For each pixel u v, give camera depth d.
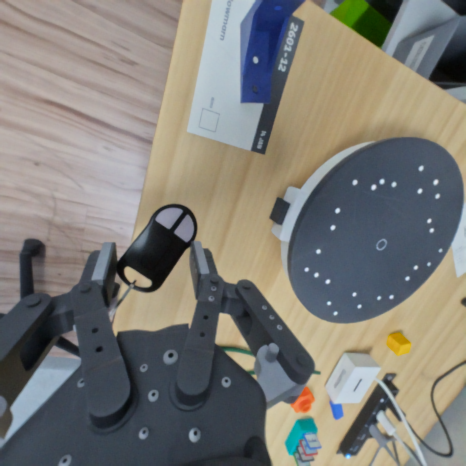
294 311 0.293
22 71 0.700
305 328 0.309
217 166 0.205
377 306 0.272
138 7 0.714
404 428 0.493
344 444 0.438
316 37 0.188
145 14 0.723
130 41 0.735
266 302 0.129
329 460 0.460
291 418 0.377
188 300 0.247
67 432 0.072
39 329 0.107
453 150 0.265
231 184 0.214
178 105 0.181
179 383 0.080
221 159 0.203
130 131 0.820
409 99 0.229
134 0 0.706
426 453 0.547
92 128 0.789
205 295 0.126
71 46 0.707
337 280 0.240
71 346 0.963
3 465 0.066
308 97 0.203
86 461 0.068
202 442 0.075
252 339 0.126
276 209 0.221
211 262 0.158
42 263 0.902
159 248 0.161
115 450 0.071
